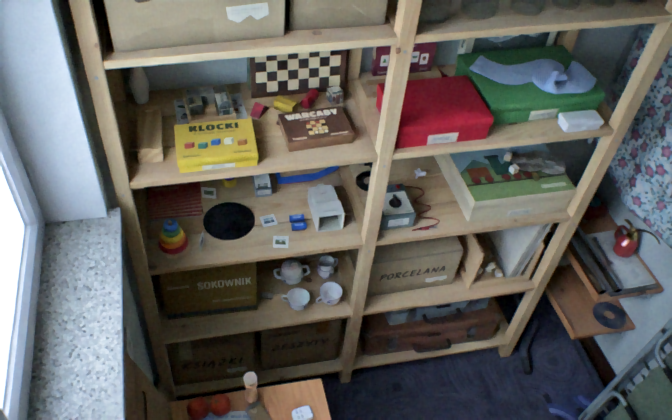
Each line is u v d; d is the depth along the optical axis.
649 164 2.128
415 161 2.392
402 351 2.752
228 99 1.921
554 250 2.346
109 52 1.478
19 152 1.513
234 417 1.863
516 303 3.070
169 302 2.285
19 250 1.467
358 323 2.452
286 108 1.939
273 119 1.934
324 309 2.411
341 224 2.137
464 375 2.820
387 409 2.701
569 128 1.916
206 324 2.352
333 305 2.424
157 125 1.834
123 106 1.959
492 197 2.124
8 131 1.406
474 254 2.389
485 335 2.772
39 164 1.550
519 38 2.081
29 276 1.452
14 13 1.270
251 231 2.133
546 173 2.212
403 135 1.817
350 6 1.538
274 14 1.493
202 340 2.468
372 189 1.935
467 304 2.650
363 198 2.252
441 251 2.348
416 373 2.821
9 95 1.400
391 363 2.736
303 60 1.959
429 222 2.181
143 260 1.961
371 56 2.107
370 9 1.552
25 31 1.301
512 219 2.200
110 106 1.539
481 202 2.114
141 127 1.827
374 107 1.987
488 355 2.892
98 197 1.662
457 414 2.693
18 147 1.503
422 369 2.835
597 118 1.923
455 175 2.233
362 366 2.707
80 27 1.381
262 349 2.553
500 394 2.761
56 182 1.600
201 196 2.239
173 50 1.491
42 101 1.426
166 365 2.413
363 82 2.076
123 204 1.778
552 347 2.929
